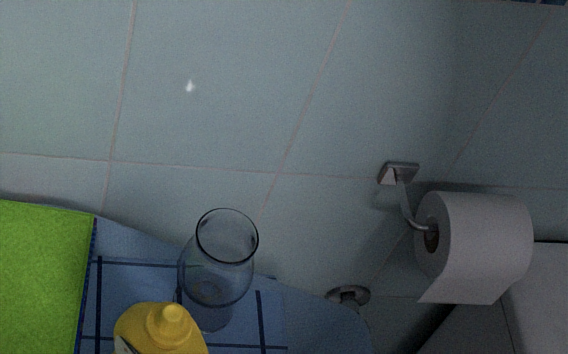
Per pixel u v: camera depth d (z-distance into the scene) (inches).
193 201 40.79
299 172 38.49
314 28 31.57
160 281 36.39
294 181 39.05
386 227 41.61
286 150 37.30
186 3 31.05
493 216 34.84
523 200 39.26
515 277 35.00
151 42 32.71
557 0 29.67
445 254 34.80
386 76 33.29
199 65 33.51
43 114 36.47
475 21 30.73
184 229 42.76
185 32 32.18
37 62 34.00
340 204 40.28
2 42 33.26
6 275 35.97
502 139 35.85
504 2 29.93
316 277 45.80
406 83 33.53
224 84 34.26
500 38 31.30
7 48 33.50
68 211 38.40
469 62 32.39
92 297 35.75
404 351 52.68
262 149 37.35
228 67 33.49
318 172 38.41
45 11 31.84
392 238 42.37
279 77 33.73
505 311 39.56
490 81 33.12
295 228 42.11
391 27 31.26
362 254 43.70
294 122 35.80
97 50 33.24
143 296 35.88
